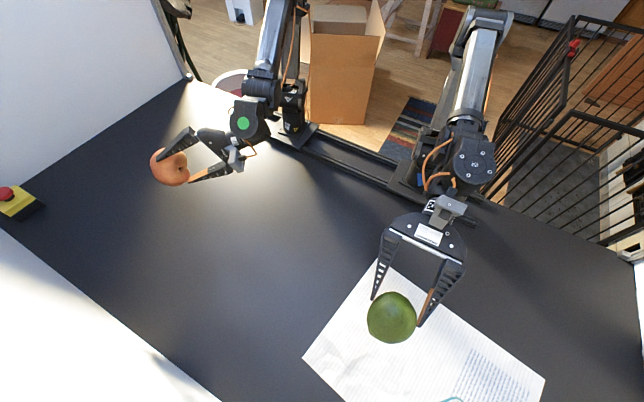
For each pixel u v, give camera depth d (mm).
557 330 621
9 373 219
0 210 695
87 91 853
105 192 799
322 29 2040
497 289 670
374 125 2049
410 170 777
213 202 790
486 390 553
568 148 1964
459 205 366
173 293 643
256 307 631
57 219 745
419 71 2479
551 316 637
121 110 968
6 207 700
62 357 297
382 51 2660
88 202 778
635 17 2657
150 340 587
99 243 709
